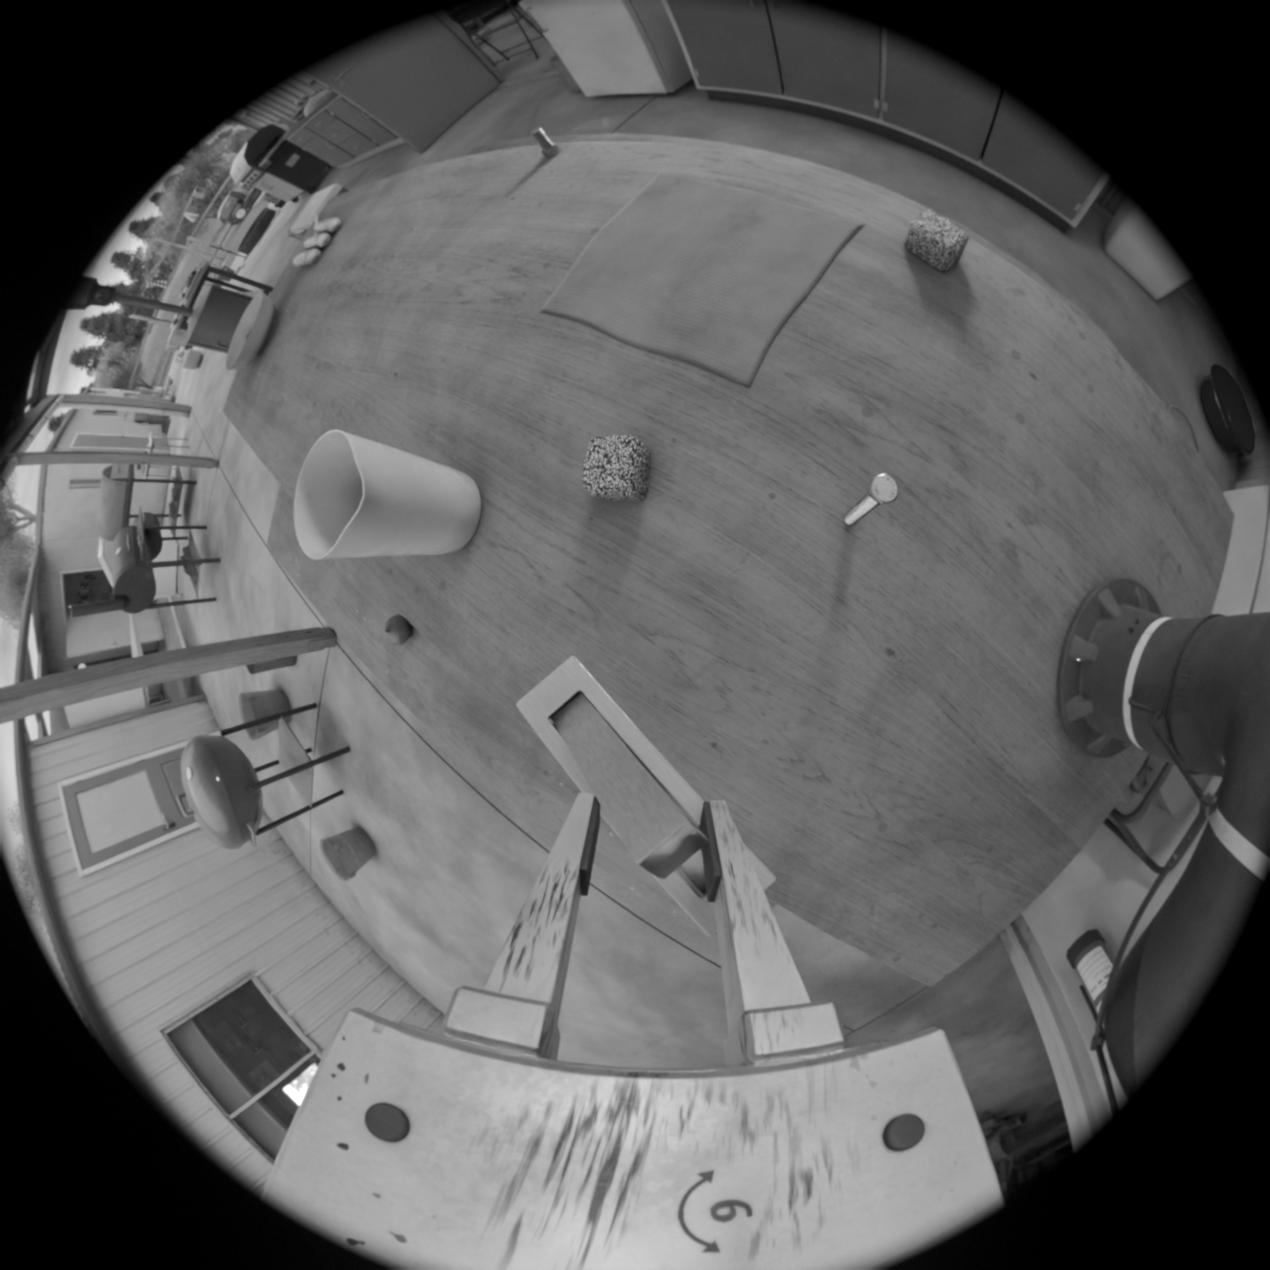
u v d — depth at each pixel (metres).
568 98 0.888
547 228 0.393
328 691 1.853
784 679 0.398
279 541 1.164
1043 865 0.310
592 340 0.405
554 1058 0.054
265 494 1.938
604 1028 1.625
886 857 0.384
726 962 0.078
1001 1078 0.889
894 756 0.370
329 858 1.820
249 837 1.259
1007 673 0.318
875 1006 1.137
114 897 0.935
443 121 1.044
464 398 0.471
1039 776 0.311
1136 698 0.188
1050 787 0.305
